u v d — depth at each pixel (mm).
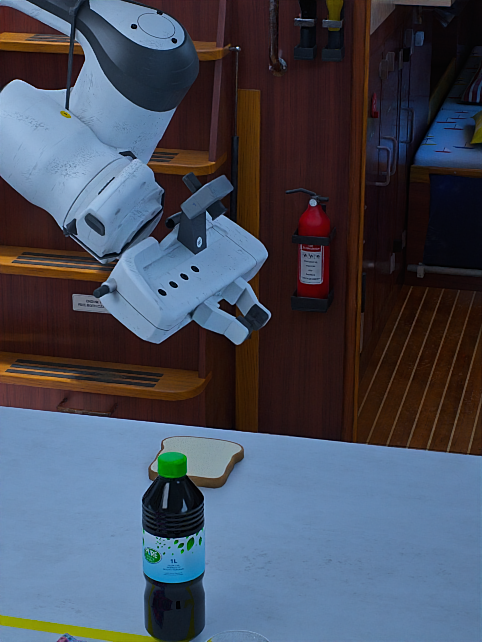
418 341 4797
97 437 2010
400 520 1798
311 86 3783
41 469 1921
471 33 6943
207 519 1799
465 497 1854
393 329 4894
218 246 1388
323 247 3843
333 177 3853
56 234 3923
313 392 4079
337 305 3974
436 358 4666
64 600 1628
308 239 3821
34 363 3915
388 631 1573
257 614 1603
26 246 3956
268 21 3751
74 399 3941
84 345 3927
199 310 1327
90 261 3852
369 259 4437
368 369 4582
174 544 1497
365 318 4464
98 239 1334
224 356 4013
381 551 1729
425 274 5260
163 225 3841
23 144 1348
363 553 1725
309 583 1663
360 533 1769
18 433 2020
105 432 2024
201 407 3859
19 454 1961
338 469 1924
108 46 1345
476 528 1780
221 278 1351
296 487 1877
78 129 1361
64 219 1354
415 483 1888
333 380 4053
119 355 3912
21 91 1370
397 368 4590
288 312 4014
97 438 2007
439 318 4989
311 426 4117
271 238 3952
